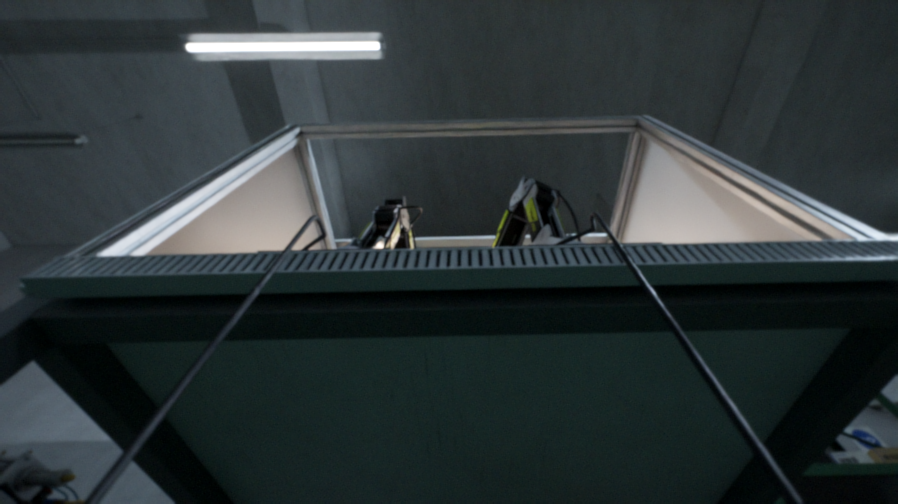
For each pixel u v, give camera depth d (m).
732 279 0.411
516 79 3.026
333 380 0.540
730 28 2.840
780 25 2.600
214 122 3.196
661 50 2.919
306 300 0.422
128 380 0.525
